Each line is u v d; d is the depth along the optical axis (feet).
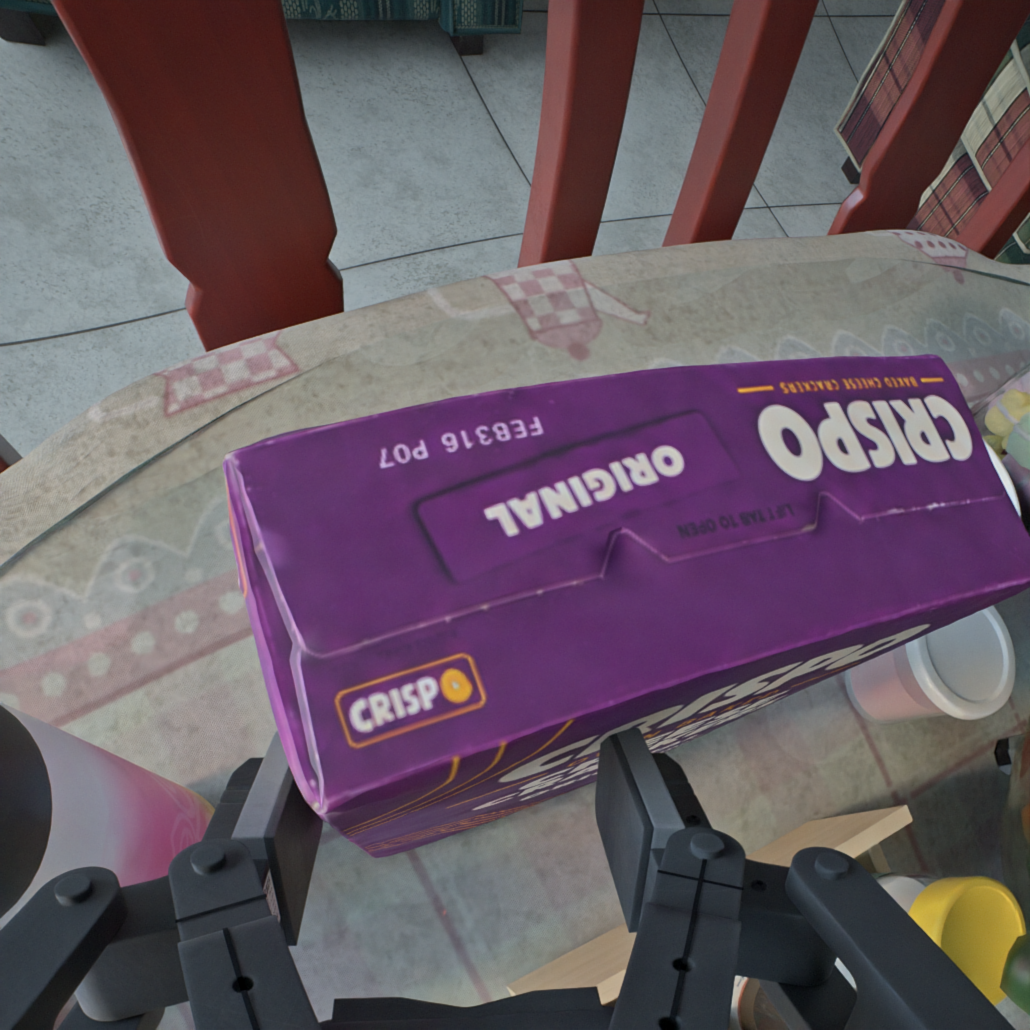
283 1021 0.217
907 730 1.307
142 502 0.924
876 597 0.430
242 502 0.324
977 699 1.050
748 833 1.178
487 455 0.363
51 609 0.868
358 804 0.333
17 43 3.133
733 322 1.297
